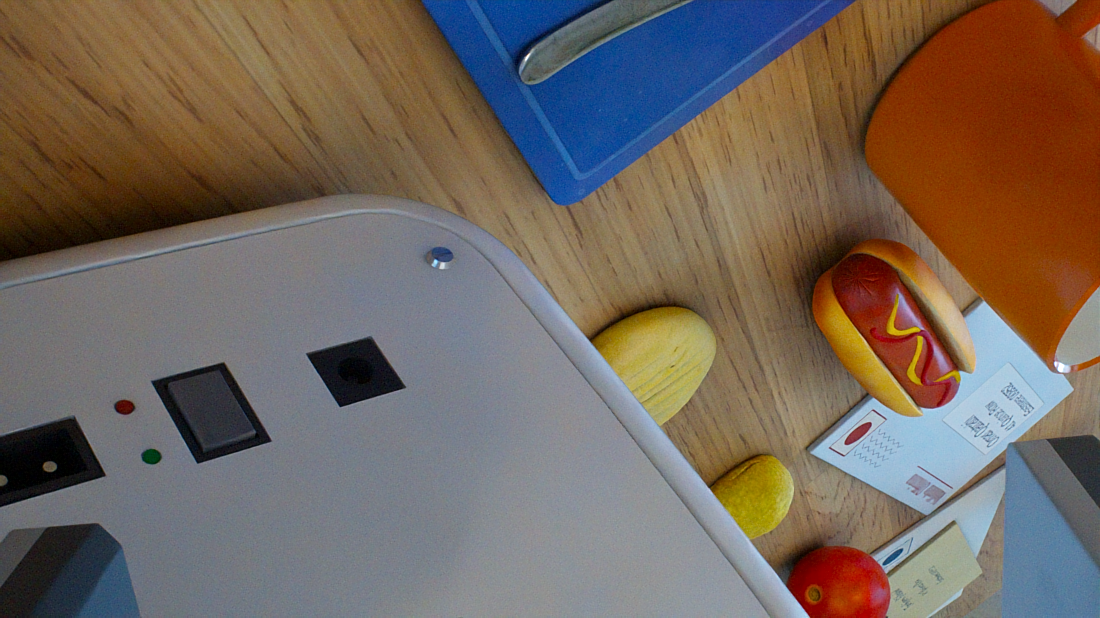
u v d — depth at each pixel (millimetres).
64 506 251
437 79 345
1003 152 441
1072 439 126
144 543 251
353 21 316
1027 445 125
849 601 754
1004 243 442
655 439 309
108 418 266
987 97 448
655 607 278
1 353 268
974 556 1012
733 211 473
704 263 487
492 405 300
